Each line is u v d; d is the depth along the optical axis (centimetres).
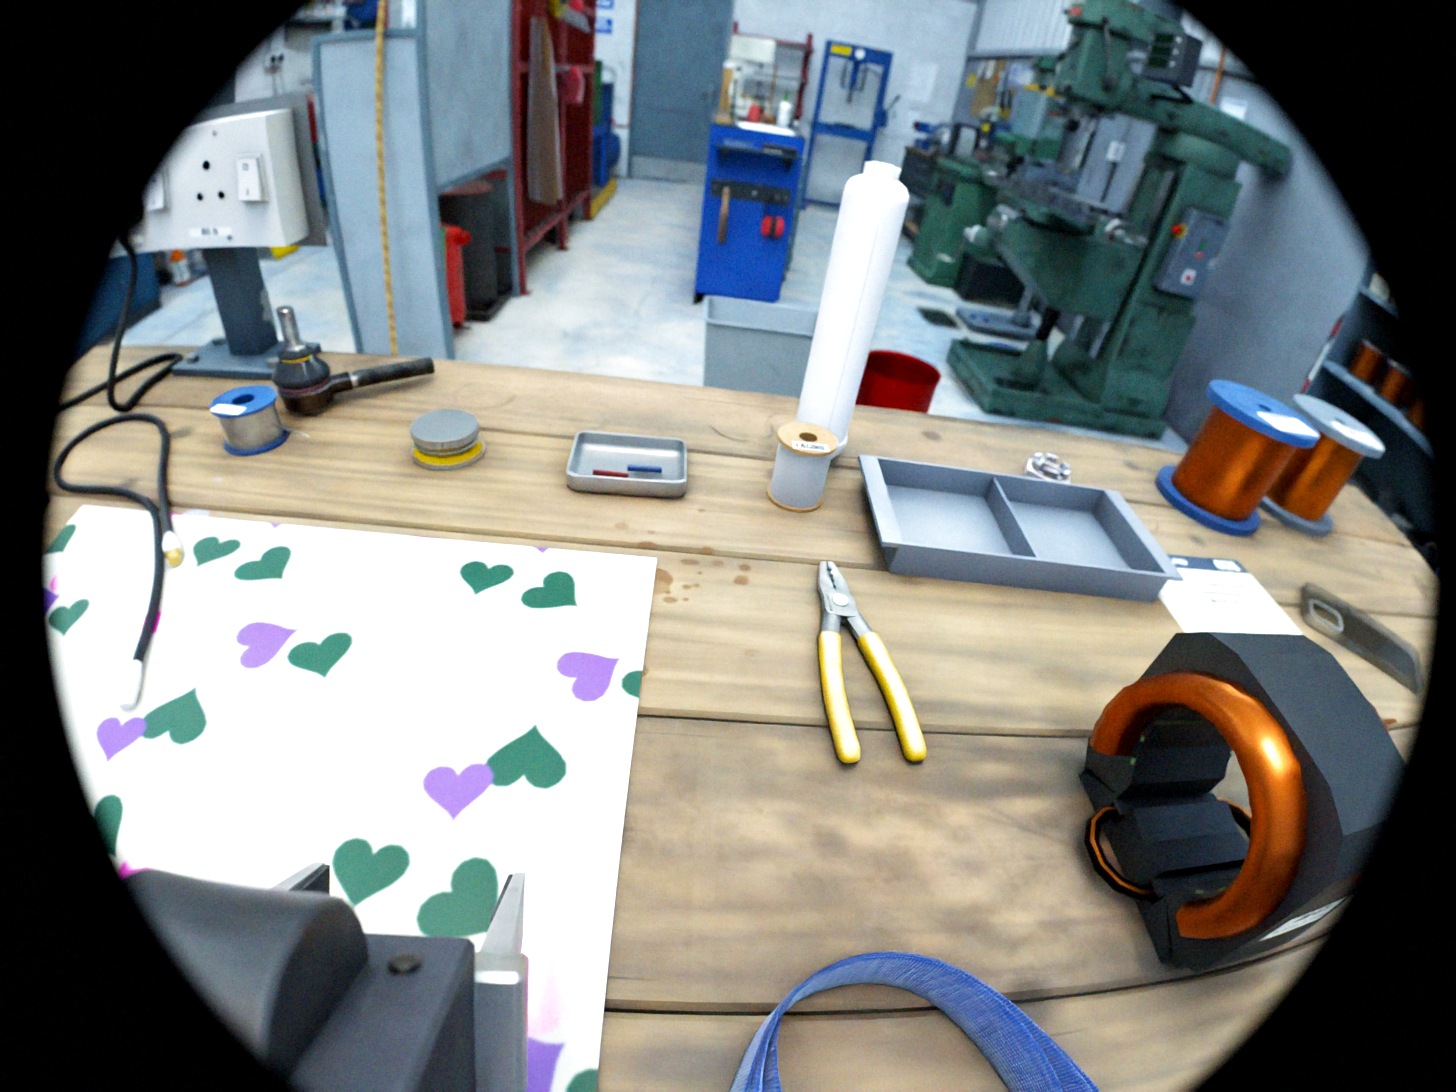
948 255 456.8
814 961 26.0
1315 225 220.7
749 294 350.7
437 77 190.8
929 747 35.7
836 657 38.4
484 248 283.5
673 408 64.3
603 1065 21.8
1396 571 62.1
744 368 202.2
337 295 303.7
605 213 518.9
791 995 21.5
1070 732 38.1
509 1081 12.3
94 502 40.9
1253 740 22.3
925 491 57.7
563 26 324.9
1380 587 58.4
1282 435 53.6
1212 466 60.3
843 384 52.0
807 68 606.4
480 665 35.6
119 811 24.5
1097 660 43.4
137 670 30.0
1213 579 53.9
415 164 199.1
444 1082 9.1
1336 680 24.7
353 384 56.4
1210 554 57.3
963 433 69.5
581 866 27.7
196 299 285.8
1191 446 63.6
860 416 69.0
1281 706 23.0
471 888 26.1
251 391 48.8
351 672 33.7
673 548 46.8
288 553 40.1
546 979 23.7
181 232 47.2
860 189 43.0
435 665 35.1
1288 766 21.5
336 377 55.7
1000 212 265.6
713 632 40.4
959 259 458.7
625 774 31.6
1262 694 23.7
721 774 32.6
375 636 36.0
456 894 25.7
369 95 183.1
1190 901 24.8
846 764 34.1
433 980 10.3
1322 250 218.9
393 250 217.8
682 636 39.8
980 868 30.2
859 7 576.7
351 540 42.0
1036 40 467.5
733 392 69.3
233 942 7.3
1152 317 270.8
